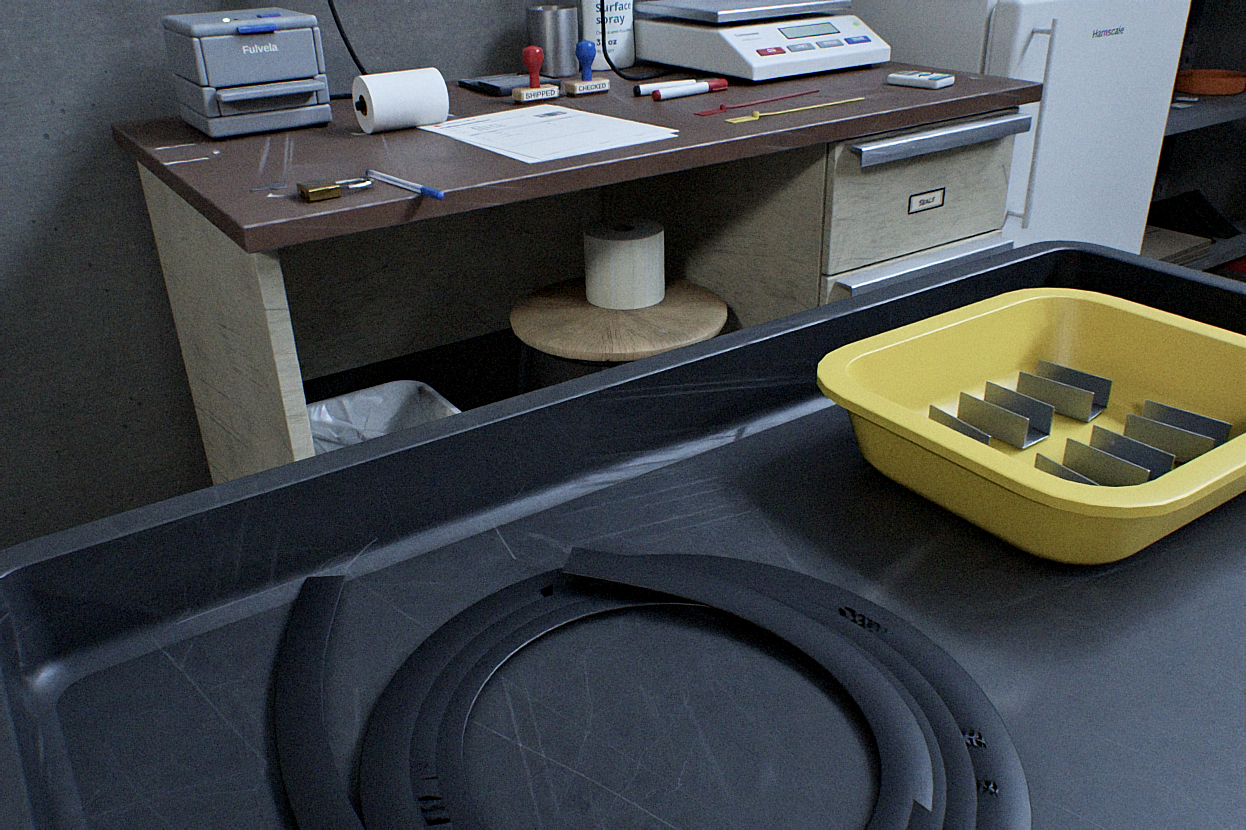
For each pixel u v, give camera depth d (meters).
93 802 0.240
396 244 1.743
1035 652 0.278
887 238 1.535
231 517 0.293
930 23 1.803
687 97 1.541
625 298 1.542
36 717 0.262
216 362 1.408
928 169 1.531
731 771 0.243
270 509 0.299
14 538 1.618
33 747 0.246
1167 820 0.227
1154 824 0.226
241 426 1.383
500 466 0.339
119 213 1.535
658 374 0.363
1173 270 0.440
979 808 0.228
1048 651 0.278
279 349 1.116
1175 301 0.440
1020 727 0.253
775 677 0.272
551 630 0.288
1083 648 0.279
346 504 0.312
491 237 1.839
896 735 0.248
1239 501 0.342
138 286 1.586
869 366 0.373
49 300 1.524
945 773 0.237
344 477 0.308
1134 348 0.400
